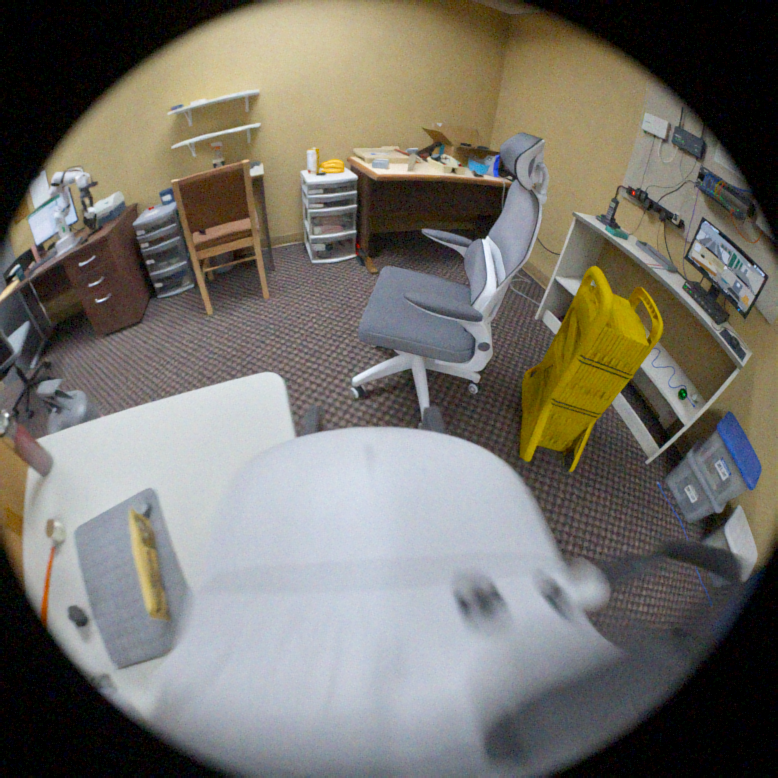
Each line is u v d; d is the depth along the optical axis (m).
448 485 0.051
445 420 1.438
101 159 1.123
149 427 0.478
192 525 0.385
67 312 1.810
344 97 1.602
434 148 2.023
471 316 0.916
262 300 1.926
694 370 1.219
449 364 1.161
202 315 1.818
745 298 0.691
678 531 1.066
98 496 0.377
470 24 1.162
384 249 2.438
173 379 1.477
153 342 1.648
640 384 1.586
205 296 1.725
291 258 2.288
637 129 0.955
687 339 1.228
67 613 0.224
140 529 0.322
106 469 0.411
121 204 1.411
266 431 0.498
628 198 1.277
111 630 0.241
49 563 0.263
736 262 0.680
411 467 0.053
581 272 1.765
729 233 0.734
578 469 1.305
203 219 1.374
